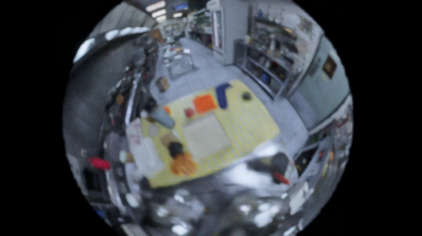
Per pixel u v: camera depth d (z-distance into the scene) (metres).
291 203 0.161
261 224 0.102
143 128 0.581
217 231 0.142
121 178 0.349
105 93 0.916
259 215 0.133
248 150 0.449
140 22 1.115
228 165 0.426
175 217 0.198
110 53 0.837
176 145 0.410
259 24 1.061
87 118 0.430
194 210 0.311
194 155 0.460
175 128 0.557
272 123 0.499
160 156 0.475
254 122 0.524
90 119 0.499
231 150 0.461
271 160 0.383
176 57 1.847
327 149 0.270
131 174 0.380
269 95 1.743
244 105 0.591
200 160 0.452
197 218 0.265
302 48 0.576
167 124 0.489
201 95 0.664
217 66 2.430
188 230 0.153
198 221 0.250
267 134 0.476
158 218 0.161
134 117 0.894
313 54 0.410
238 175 0.394
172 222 0.164
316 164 0.333
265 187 0.331
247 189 0.347
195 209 0.314
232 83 0.699
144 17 1.073
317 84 0.663
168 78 2.394
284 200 0.158
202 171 0.422
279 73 1.302
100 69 0.651
